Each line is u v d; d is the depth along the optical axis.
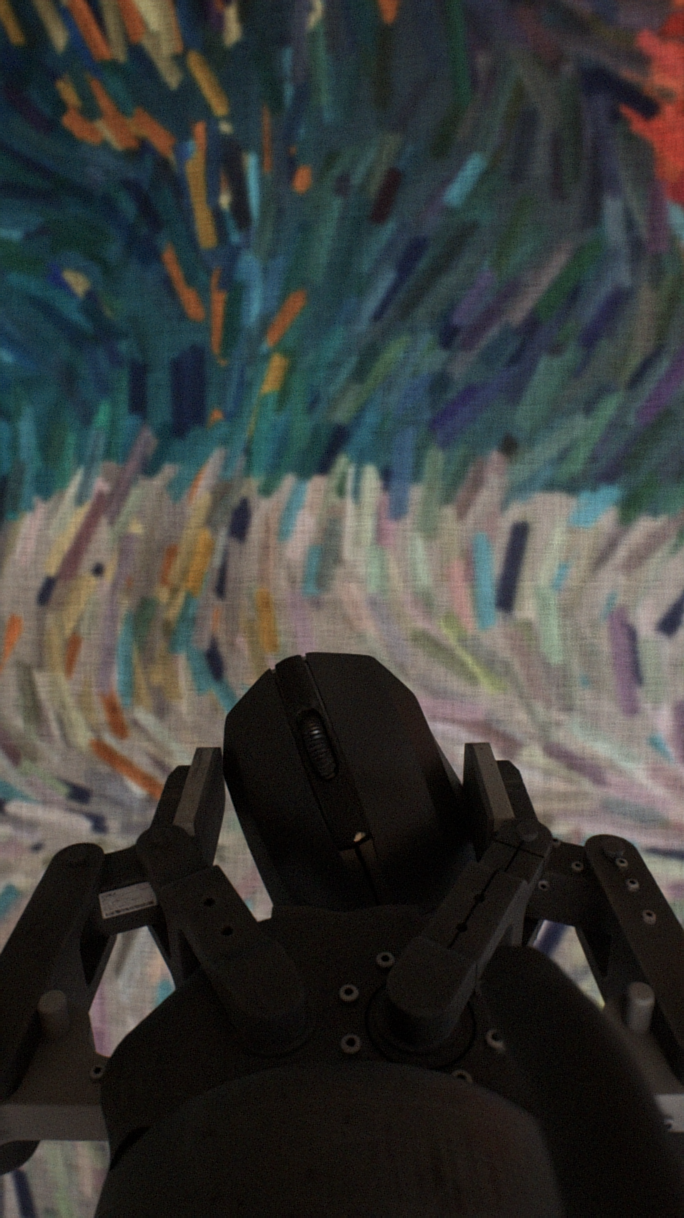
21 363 0.426
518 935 0.167
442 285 0.384
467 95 0.379
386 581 0.393
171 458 0.412
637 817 0.374
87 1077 0.136
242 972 0.138
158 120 0.408
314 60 0.392
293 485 0.400
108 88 0.412
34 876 0.434
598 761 0.377
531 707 0.382
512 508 0.381
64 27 0.415
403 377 0.388
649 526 0.369
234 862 0.412
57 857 0.179
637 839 0.375
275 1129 0.095
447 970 0.138
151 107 0.408
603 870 0.171
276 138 0.396
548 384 0.376
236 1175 0.092
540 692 0.381
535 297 0.376
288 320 0.398
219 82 0.401
